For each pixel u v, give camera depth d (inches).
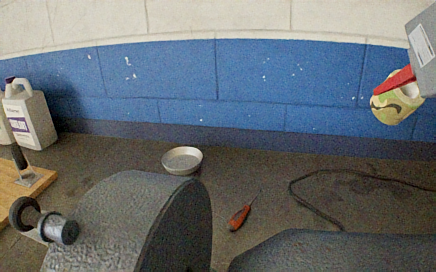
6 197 22.48
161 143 33.31
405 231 17.48
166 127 32.49
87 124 35.91
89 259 4.87
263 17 23.74
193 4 24.72
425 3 18.57
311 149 28.89
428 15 5.24
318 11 22.11
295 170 26.56
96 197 6.37
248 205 21.22
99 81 32.09
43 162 30.05
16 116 30.72
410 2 19.05
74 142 34.71
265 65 26.01
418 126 24.32
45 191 24.72
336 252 5.91
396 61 22.07
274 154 29.60
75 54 31.01
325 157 28.32
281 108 27.81
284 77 26.10
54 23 29.50
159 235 5.71
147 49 28.34
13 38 32.38
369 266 5.31
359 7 20.83
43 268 4.82
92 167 28.80
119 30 27.98
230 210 21.96
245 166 27.81
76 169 28.49
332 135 27.41
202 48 26.79
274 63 25.67
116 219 5.69
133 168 28.40
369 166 26.02
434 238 5.95
